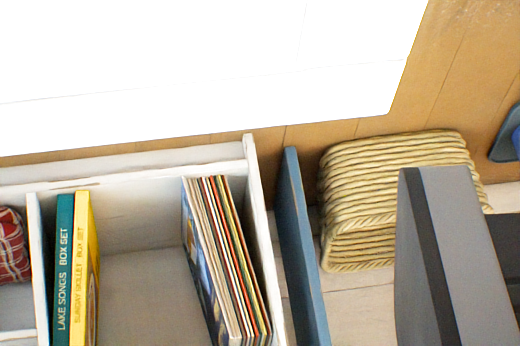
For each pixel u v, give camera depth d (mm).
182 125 378
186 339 2306
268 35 334
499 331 92
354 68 361
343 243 2352
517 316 100
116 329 2305
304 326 2190
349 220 2114
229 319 1970
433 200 108
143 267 2364
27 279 2258
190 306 2336
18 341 1926
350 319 2386
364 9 329
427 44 1905
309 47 344
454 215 106
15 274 2207
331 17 330
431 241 103
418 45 1903
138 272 2359
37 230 1997
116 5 306
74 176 2077
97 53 328
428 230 104
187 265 2373
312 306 2064
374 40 346
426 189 110
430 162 2174
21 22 306
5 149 373
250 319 1982
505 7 1831
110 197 2103
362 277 2428
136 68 339
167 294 2343
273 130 2114
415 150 2184
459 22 1853
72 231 2024
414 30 344
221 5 315
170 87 353
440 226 105
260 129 2102
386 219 2107
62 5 302
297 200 2141
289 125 2106
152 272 2361
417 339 107
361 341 2368
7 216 2037
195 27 323
